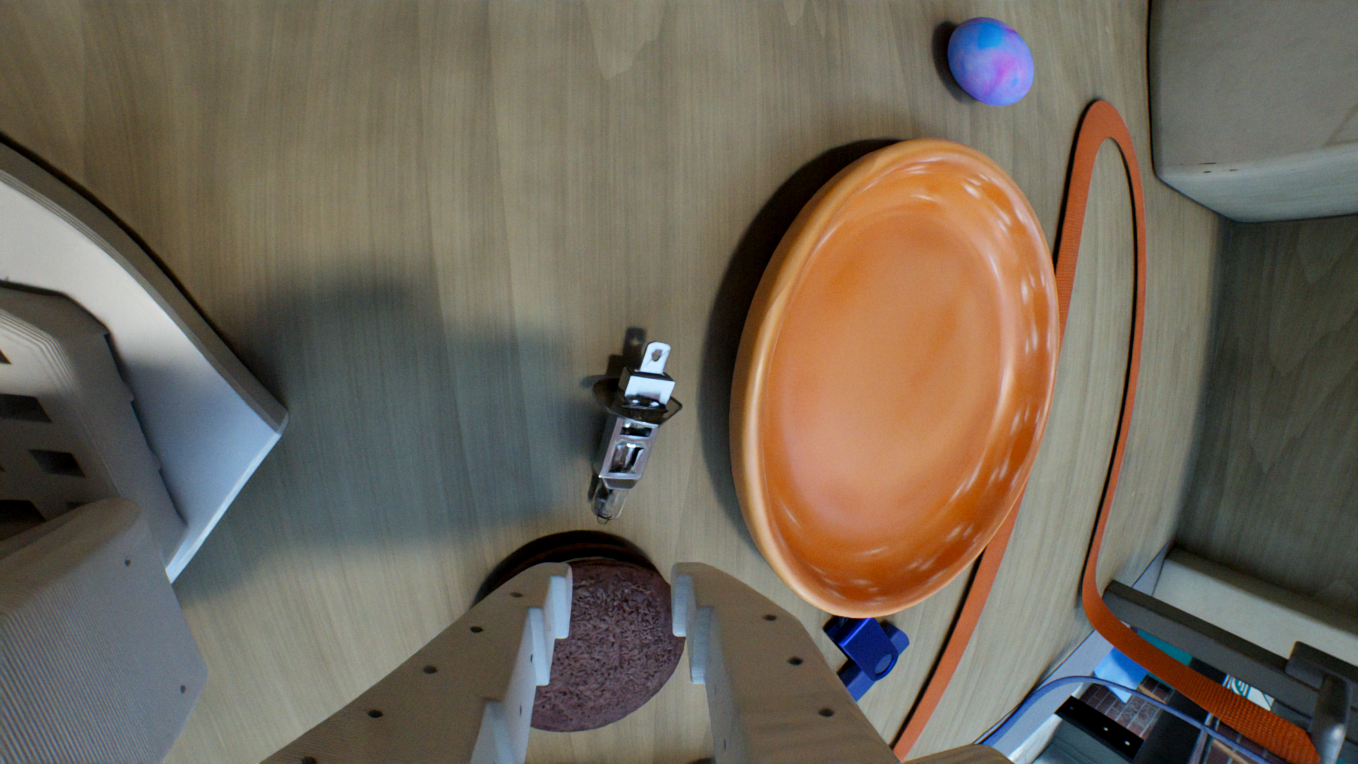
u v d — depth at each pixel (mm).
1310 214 419
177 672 69
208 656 115
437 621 147
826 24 169
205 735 117
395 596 140
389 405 133
